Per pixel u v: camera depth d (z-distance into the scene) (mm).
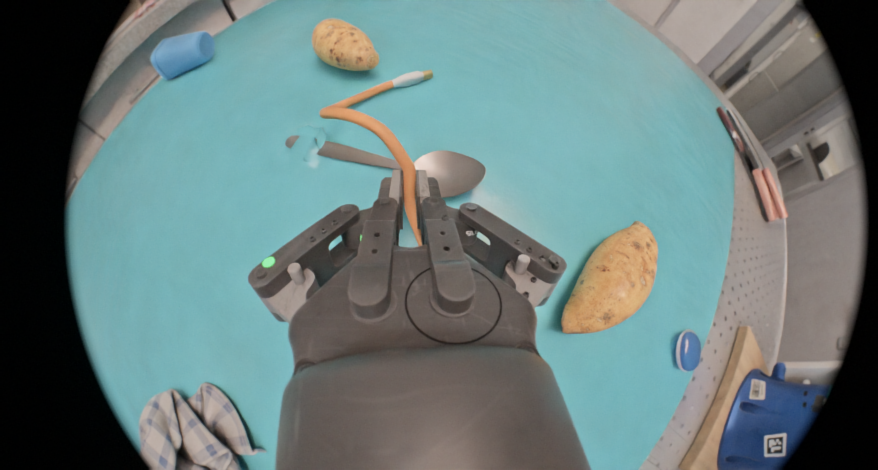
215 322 123
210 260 136
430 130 202
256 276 65
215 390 101
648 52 363
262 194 161
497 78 238
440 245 87
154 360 91
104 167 118
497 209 187
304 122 188
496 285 82
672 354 169
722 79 2188
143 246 119
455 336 65
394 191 124
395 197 120
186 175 151
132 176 132
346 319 63
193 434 69
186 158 156
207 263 135
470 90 225
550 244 185
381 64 223
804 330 273
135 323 93
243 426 101
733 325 191
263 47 217
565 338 163
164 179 143
